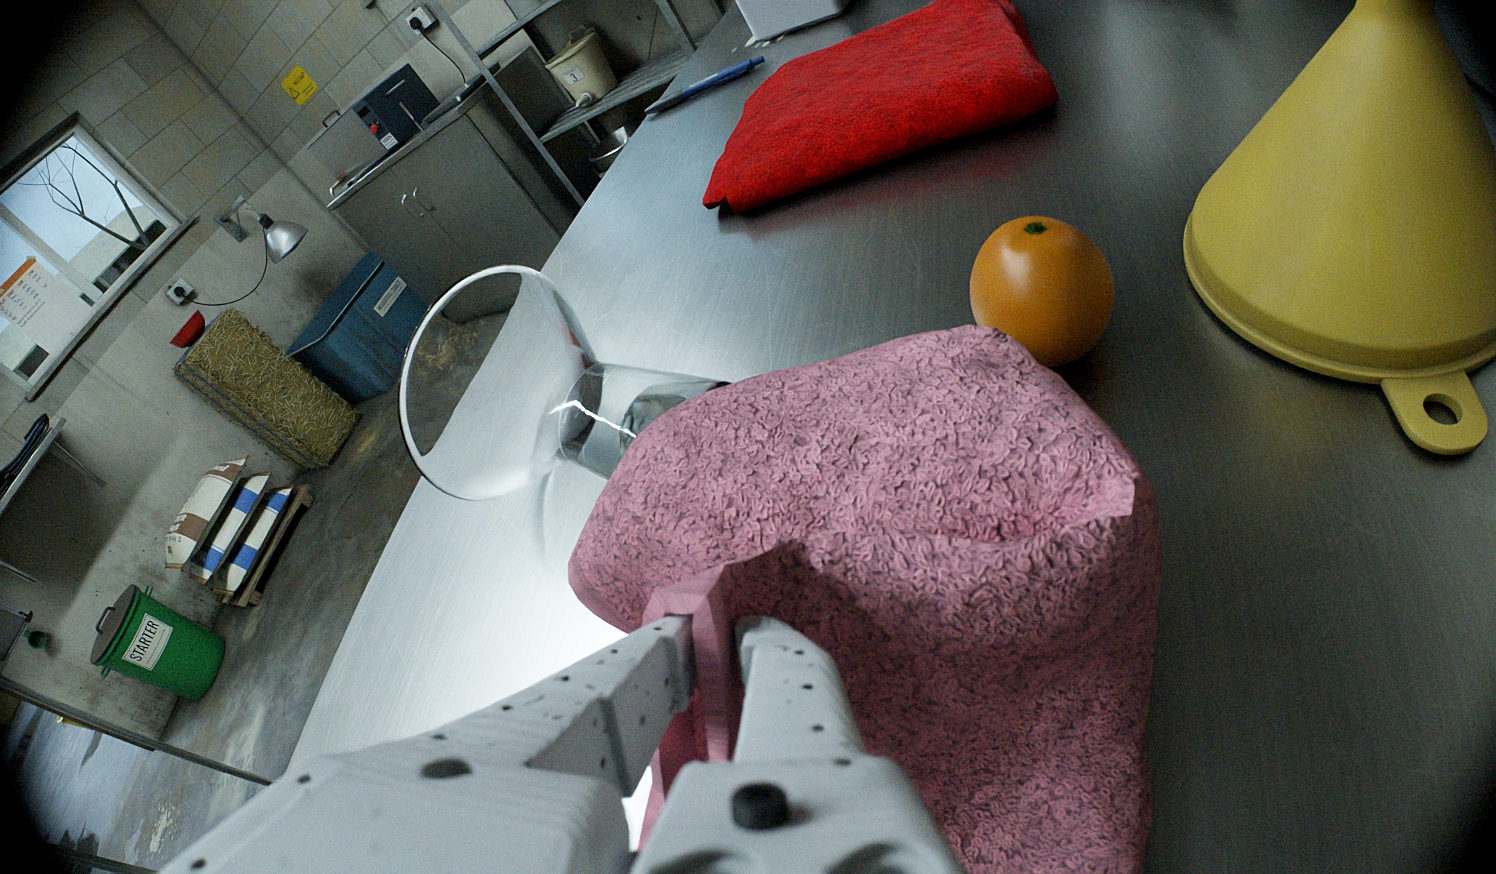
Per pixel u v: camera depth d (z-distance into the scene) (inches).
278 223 104.79
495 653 9.50
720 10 80.41
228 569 91.52
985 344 5.63
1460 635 3.95
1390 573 4.61
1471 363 4.92
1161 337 7.51
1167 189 9.02
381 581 12.37
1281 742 4.38
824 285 11.45
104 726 38.05
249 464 109.27
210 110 101.01
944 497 4.82
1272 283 6.14
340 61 94.88
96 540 80.66
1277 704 4.58
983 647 4.28
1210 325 7.24
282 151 114.56
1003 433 4.79
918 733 4.69
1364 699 4.18
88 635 76.98
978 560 4.03
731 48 26.03
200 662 83.78
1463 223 4.44
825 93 14.21
